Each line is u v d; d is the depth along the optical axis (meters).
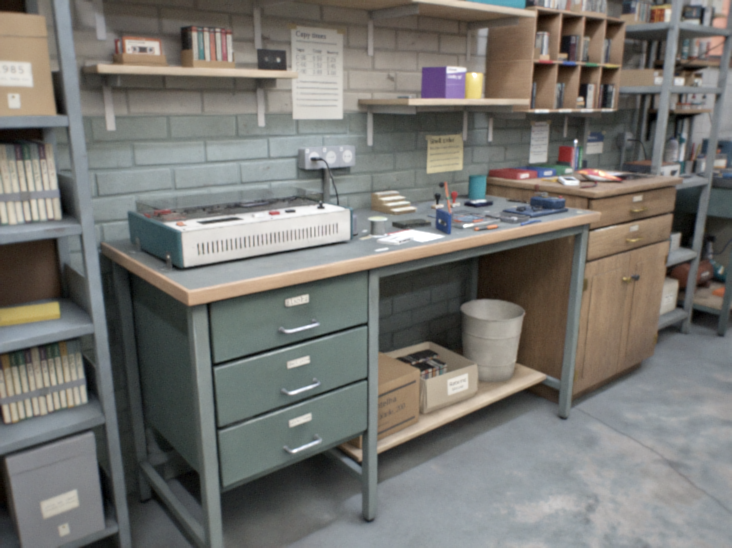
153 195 1.881
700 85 3.158
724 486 2.101
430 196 2.617
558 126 3.078
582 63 2.686
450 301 2.841
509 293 2.746
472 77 2.302
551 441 2.373
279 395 1.584
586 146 3.158
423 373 2.311
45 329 1.510
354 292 1.669
